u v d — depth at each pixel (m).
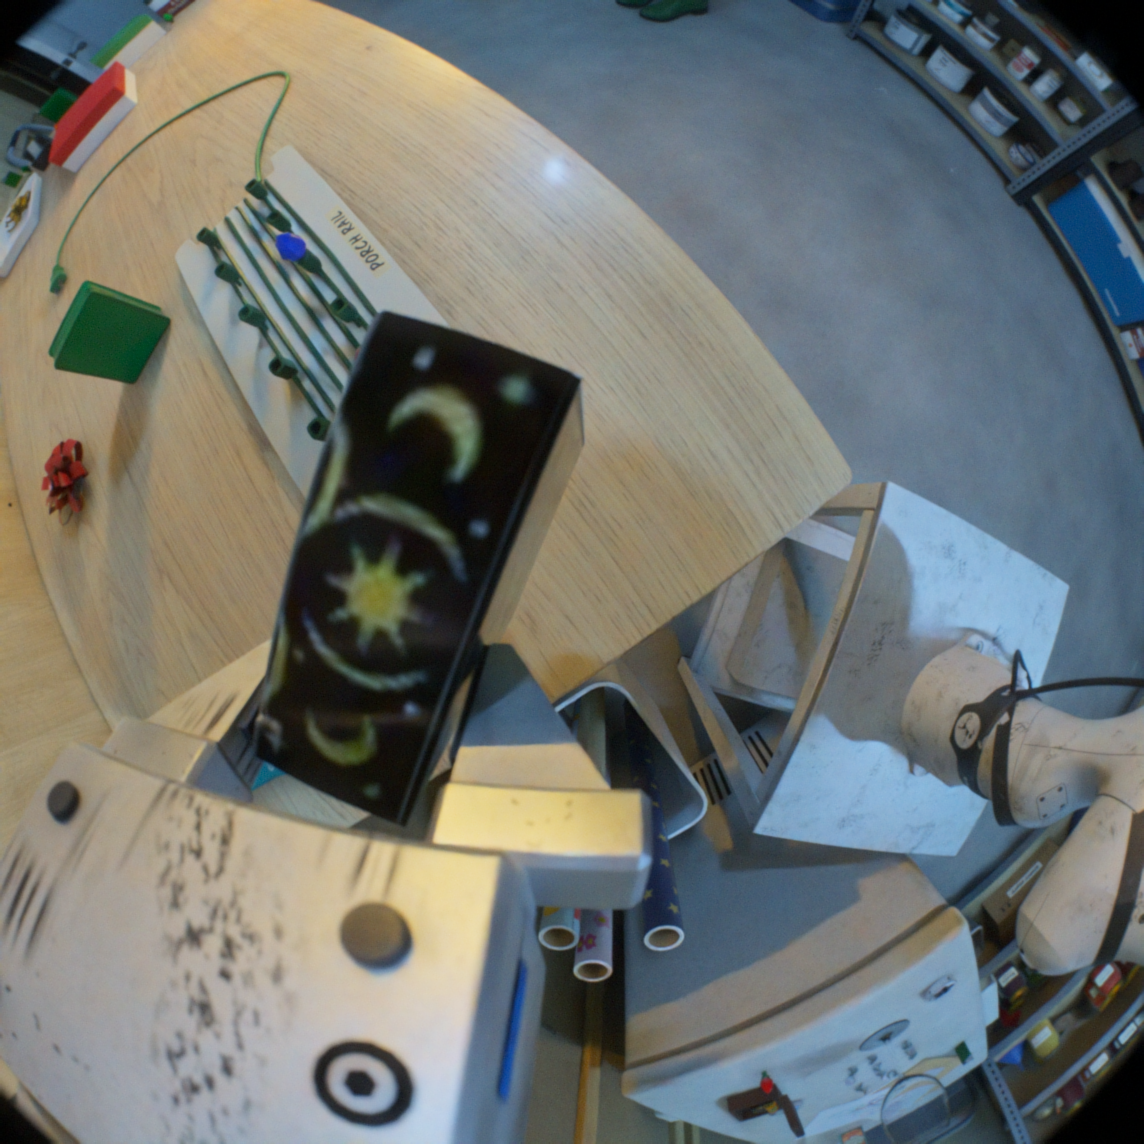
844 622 0.477
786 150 0.976
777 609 0.904
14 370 0.340
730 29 0.895
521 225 0.277
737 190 1.018
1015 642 0.447
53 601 0.359
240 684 0.083
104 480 0.332
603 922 0.539
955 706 0.395
